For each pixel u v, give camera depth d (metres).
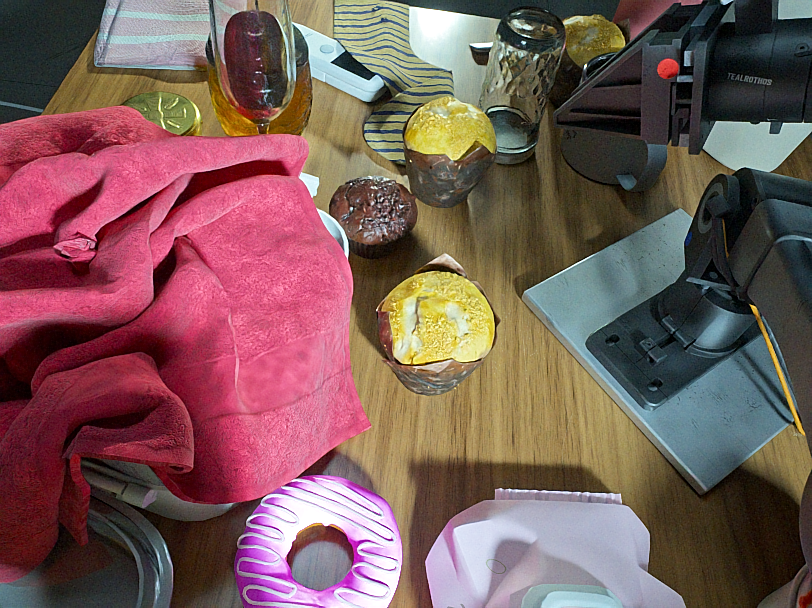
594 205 0.638
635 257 0.583
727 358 0.523
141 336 0.370
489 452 0.474
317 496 0.406
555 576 0.377
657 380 0.500
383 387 0.496
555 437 0.486
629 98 0.451
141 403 0.320
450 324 0.432
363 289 0.549
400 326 0.438
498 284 0.567
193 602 0.397
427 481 0.456
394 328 0.439
